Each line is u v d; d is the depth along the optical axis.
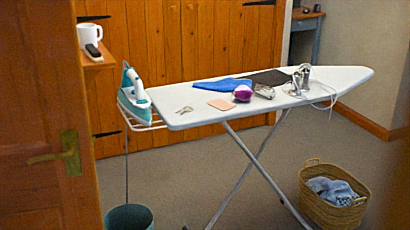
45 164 1.176
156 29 2.689
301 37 3.945
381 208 0.137
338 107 3.606
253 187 2.649
